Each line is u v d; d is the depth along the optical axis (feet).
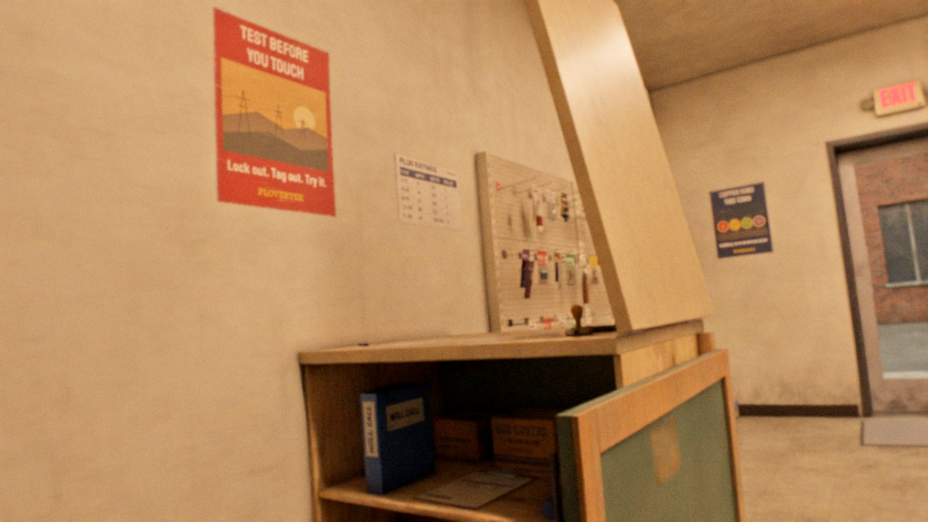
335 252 6.528
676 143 17.203
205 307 5.168
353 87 7.094
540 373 6.865
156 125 4.992
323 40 6.772
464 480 5.756
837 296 14.646
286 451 5.667
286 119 6.178
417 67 8.218
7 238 3.981
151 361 4.713
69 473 4.111
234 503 5.144
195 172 5.247
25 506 3.857
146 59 4.981
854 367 14.359
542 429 5.925
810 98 15.157
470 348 4.679
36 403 4.001
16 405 3.899
